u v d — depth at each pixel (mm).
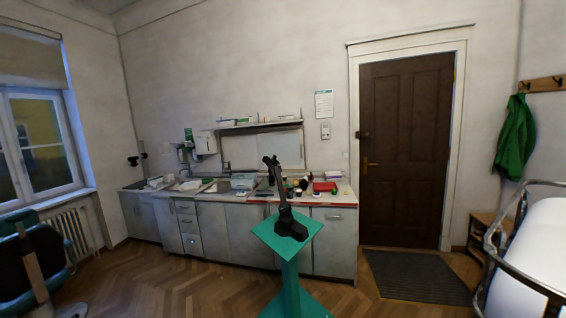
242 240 1765
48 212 1835
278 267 1705
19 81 1566
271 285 1669
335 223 1460
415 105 1661
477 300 516
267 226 1237
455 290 1389
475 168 1606
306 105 1943
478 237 1582
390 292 1463
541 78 1195
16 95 1665
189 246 2001
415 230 1863
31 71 1650
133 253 2281
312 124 1963
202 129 2378
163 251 2284
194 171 2551
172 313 1468
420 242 1871
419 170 1749
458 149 1606
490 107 1488
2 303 1056
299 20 1801
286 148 2081
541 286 338
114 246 2350
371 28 1640
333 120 1894
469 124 1558
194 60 2220
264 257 1729
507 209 614
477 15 1396
